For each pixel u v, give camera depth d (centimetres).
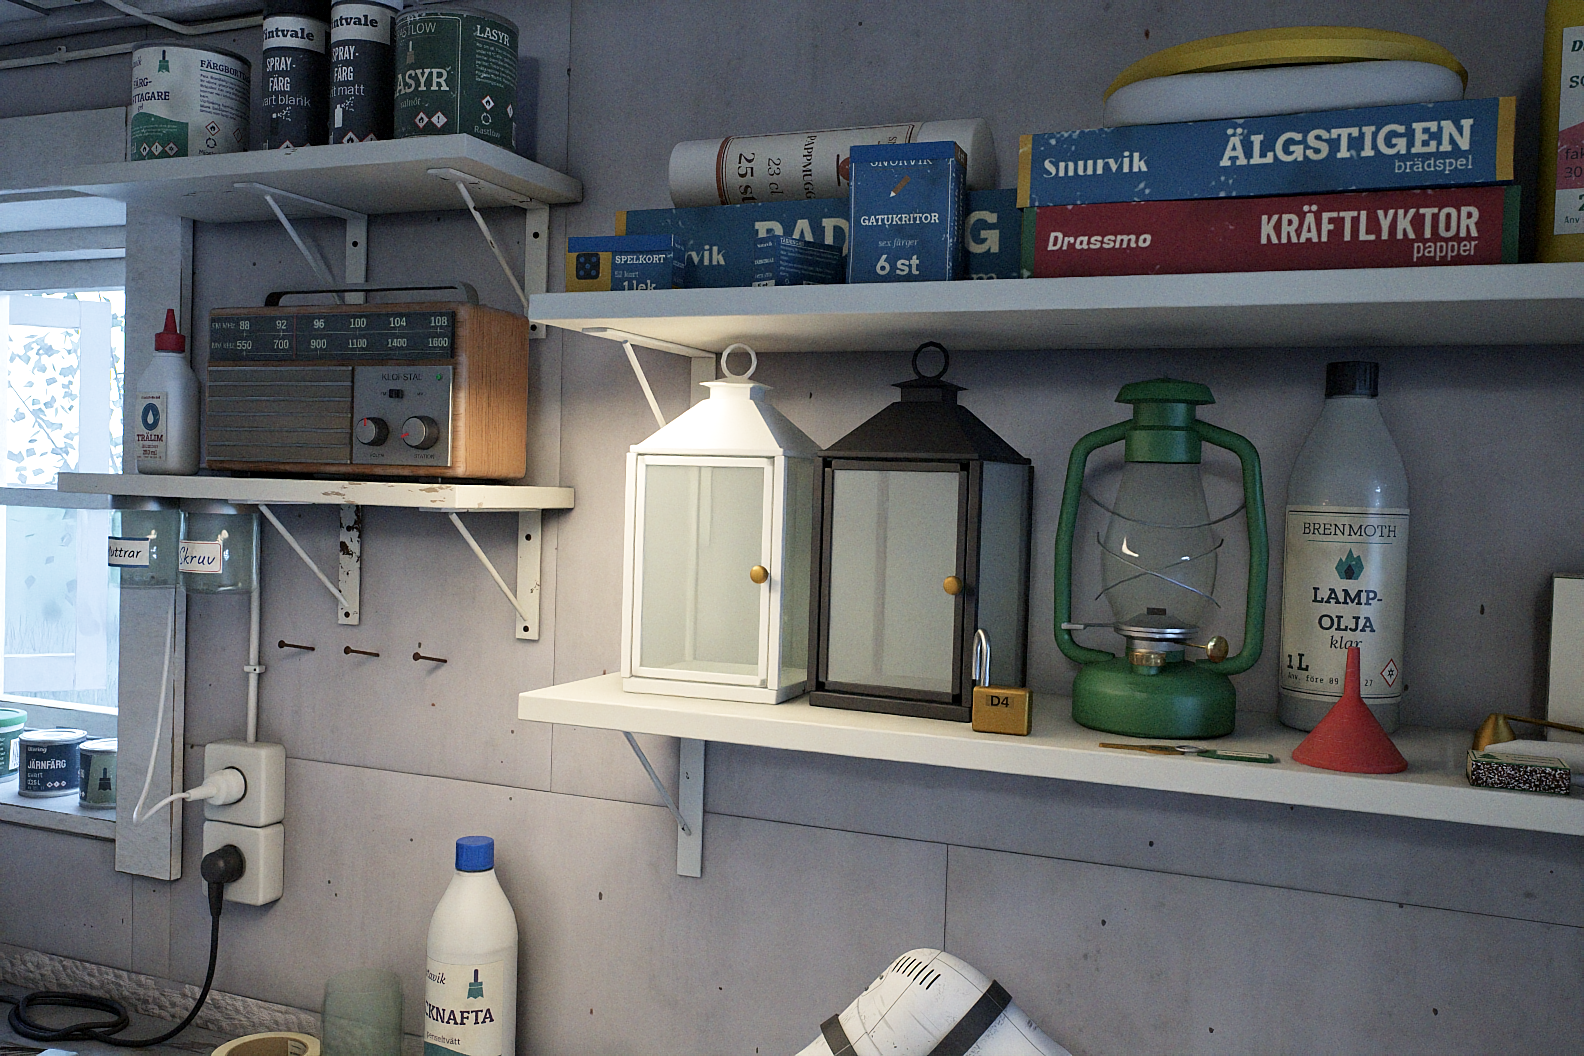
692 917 130.3
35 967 164.1
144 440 136.3
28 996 155.4
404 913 143.1
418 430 120.3
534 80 135.6
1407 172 83.7
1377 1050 107.6
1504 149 81.6
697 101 128.8
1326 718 89.1
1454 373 104.8
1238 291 86.7
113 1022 150.2
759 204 111.1
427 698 141.6
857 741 96.9
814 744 98.1
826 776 124.9
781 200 114.0
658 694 109.0
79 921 161.1
